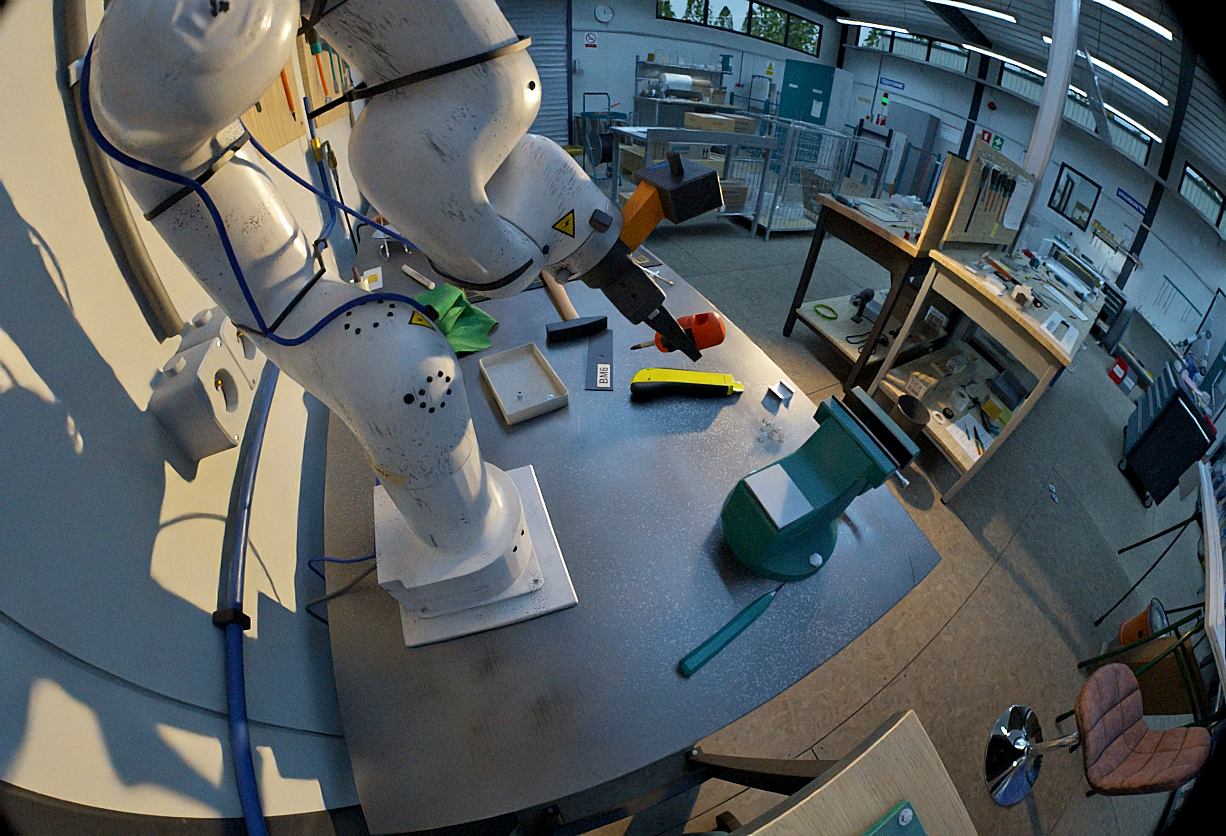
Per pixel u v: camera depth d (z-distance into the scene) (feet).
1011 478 4.755
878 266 10.134
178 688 0.476
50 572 0.256
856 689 3.094
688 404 1.861
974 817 1.620
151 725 0.343
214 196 0.491
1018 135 10.207
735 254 9.705
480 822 1.717
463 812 0.766
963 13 7.313
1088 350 8.467
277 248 0.669
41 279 0.290
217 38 0.170
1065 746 1.278
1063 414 5.869
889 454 1.038
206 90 0.203
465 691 1.027
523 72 0.548
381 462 0.751
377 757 0.848
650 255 2.932
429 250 0.736
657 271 2.698
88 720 0.200
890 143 9.635
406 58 0.414
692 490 1.540
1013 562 3.732
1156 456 3.262
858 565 1.282
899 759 0.825
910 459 1.043
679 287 2.615
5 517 0.179
